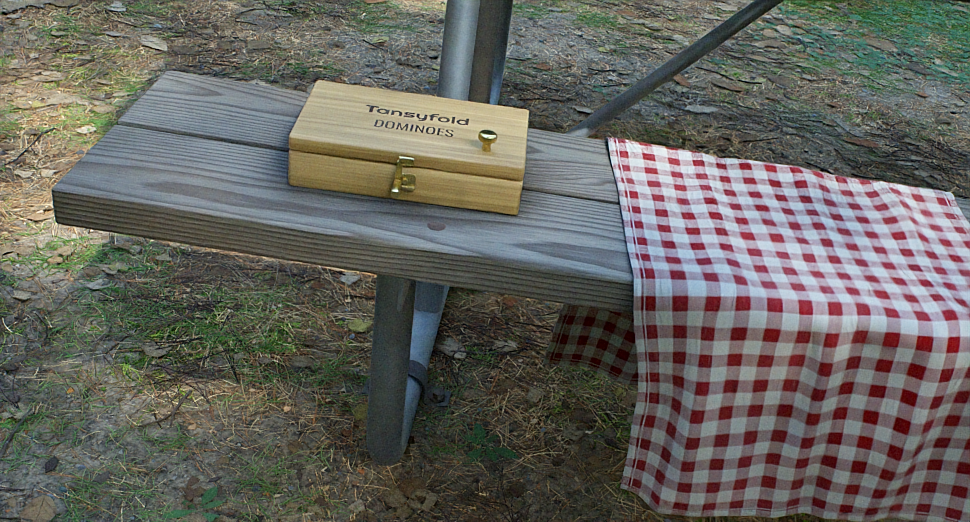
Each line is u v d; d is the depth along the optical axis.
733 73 2.668
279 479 1.290
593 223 1.021
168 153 1.014
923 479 1.048
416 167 0.986
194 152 1.023
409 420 1.365
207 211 0.939
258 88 1.163
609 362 1.361
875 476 1.033
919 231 1.096
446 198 1.001
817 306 0.949
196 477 1.273
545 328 1.633
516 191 0.996
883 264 1.035
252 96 1.144
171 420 1.344
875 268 1.026
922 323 0.953
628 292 0.953
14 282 1.538
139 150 1.011
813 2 3.288
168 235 0.952
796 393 0.997
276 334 1.522
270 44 2.390
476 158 0.985
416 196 1.000
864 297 0.973
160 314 1.524
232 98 1.133
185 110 1.094
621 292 0.954
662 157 1.157
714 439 1.012
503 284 0.957
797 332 0.951
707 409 0.992
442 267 0.951
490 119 1.061
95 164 0.977
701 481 1.039
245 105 1.123
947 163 2.390
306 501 1.268
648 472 1.062
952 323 0.955
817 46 2.936
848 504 1.058
